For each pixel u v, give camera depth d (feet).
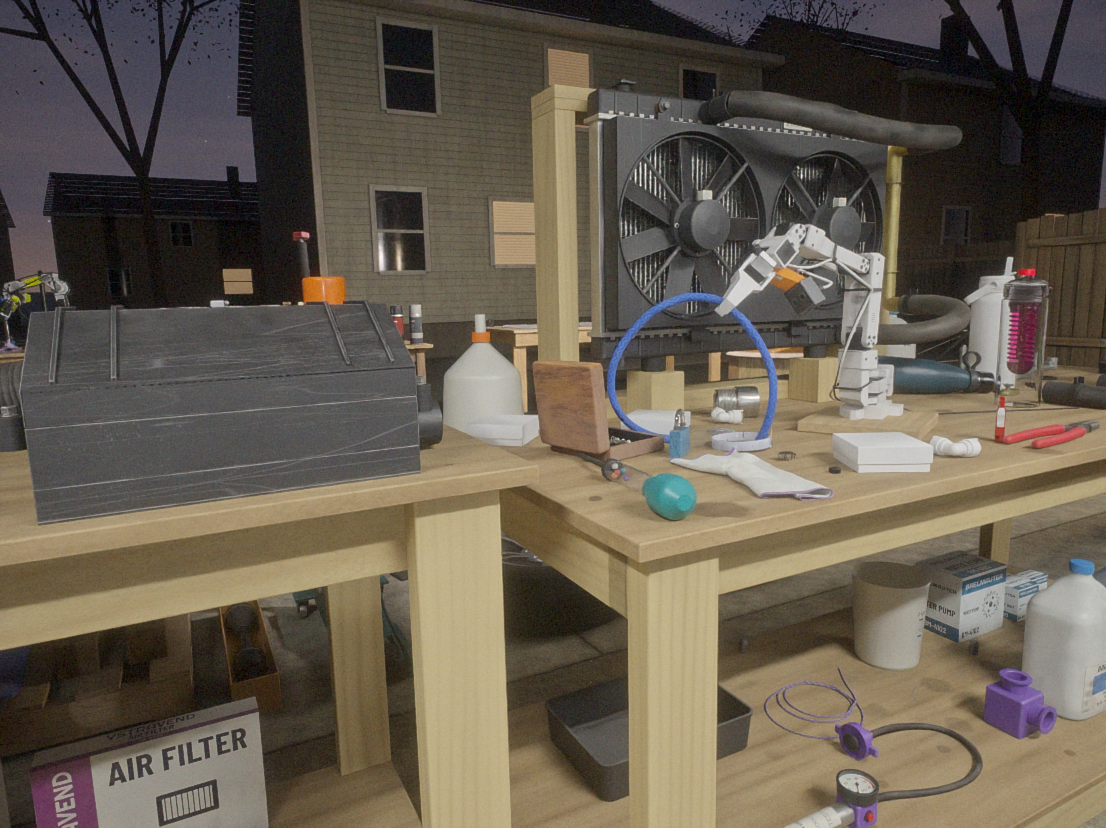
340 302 3.719
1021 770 4.087
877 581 5.524
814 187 4.620
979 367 5.238
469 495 2.338
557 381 3.216
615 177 3.773
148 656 6.062
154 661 6.065
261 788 3.731
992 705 4.482
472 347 4.053
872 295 3.631
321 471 2.110
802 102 3.803
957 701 4.774
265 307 2.268
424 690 2.357
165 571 2.068
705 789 2.542
